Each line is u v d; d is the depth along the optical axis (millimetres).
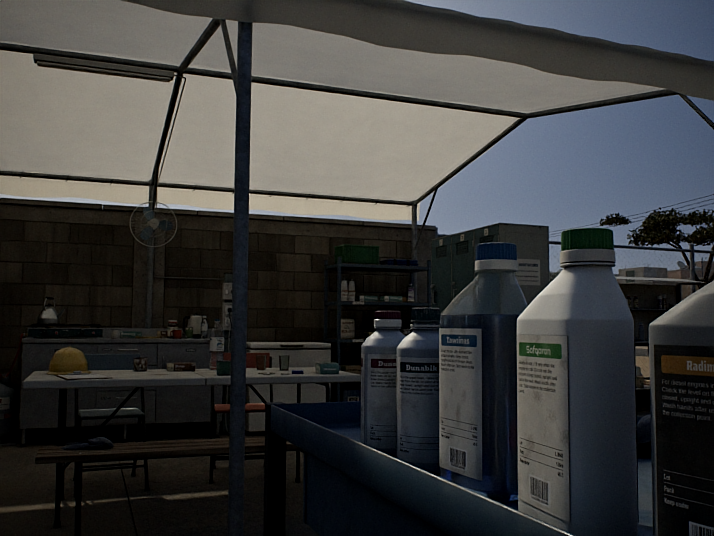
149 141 6067
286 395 6610
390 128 5996
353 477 760
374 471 704
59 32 4014
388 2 3022
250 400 6484
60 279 6669
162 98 5363
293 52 4154
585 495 510
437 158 6790
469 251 5723
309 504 940
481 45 3165
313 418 1135
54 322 6107
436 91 4913
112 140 6001
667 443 447
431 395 778
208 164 6592
